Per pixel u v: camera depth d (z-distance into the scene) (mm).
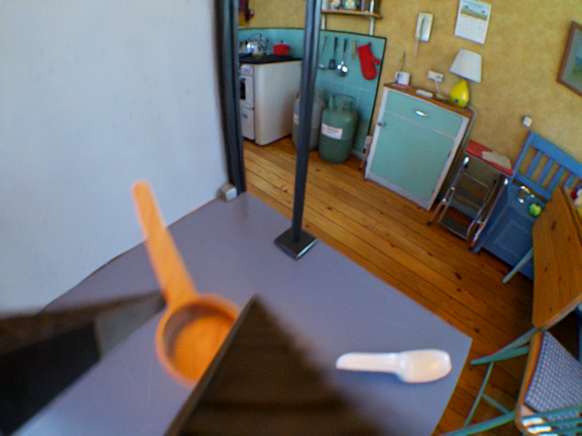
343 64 1810
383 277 1237
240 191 557
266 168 1990
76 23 167
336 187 1834
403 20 1281
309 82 257
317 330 334
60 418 160
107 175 323
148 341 294
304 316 351
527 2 614
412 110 1365
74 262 327
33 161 212
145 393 235
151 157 378
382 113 1555
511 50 887
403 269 1279
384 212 1643
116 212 365
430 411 231
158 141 375
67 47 177
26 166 204
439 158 1408
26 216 225
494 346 879
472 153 1183
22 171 201
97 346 65
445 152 1358
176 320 124
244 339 71
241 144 487
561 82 720
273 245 456
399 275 1248
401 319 347
